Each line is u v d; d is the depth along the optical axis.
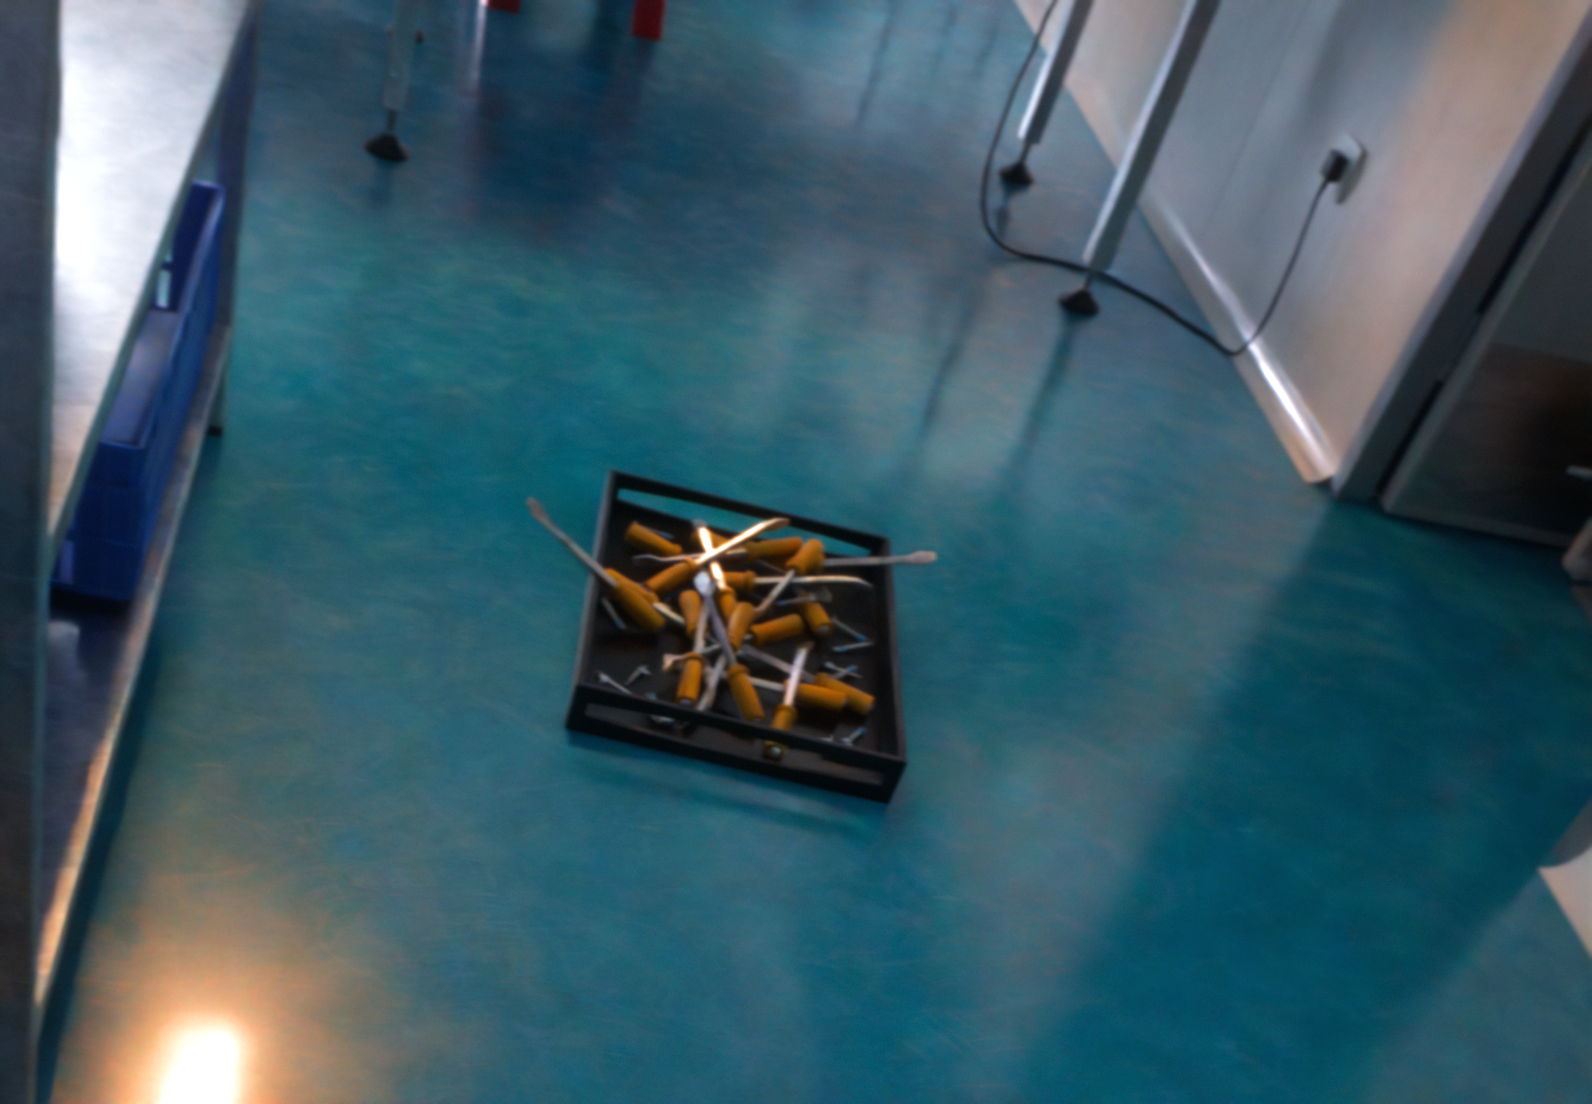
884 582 2.256
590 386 2.572
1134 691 2.294
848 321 2.936
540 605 2.139
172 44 1.667
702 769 1.975
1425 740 2.365
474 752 1.909
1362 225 2.896
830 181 3.386
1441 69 2.739
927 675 2.214
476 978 1.668
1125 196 3.059
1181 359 3.130
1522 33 2.551
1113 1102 1.735
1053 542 2.538
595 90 3.464
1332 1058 1.854
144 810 1.733
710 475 2.460
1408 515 2.837
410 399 2.430
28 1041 1.310
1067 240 3.436
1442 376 2.721
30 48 0.857
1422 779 2.292
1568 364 2.672
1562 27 2.463
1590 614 2.728
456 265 2.764
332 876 1.724
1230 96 3.430
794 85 3.750
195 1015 1.561
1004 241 3.358
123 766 1.772
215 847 1.718
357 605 2.057
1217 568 2.590
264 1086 1.521
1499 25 2.608
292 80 3.163
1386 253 2.814
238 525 2.121
